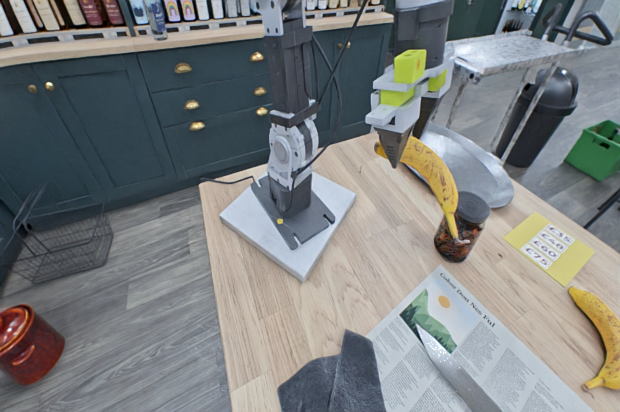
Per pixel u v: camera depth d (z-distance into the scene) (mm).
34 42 1310
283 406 363
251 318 451
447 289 495
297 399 361
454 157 783
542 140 2118
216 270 512
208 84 1656
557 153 2450
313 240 544
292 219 568
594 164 2185
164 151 1748
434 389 386
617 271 532
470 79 1165
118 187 1741
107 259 1576
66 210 1556
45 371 1164
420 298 481
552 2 3792
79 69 1348
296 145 464
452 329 445
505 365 410
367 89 2253
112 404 1103
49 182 1438
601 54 4515
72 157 1533
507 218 624
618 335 415
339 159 771
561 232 596
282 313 458
